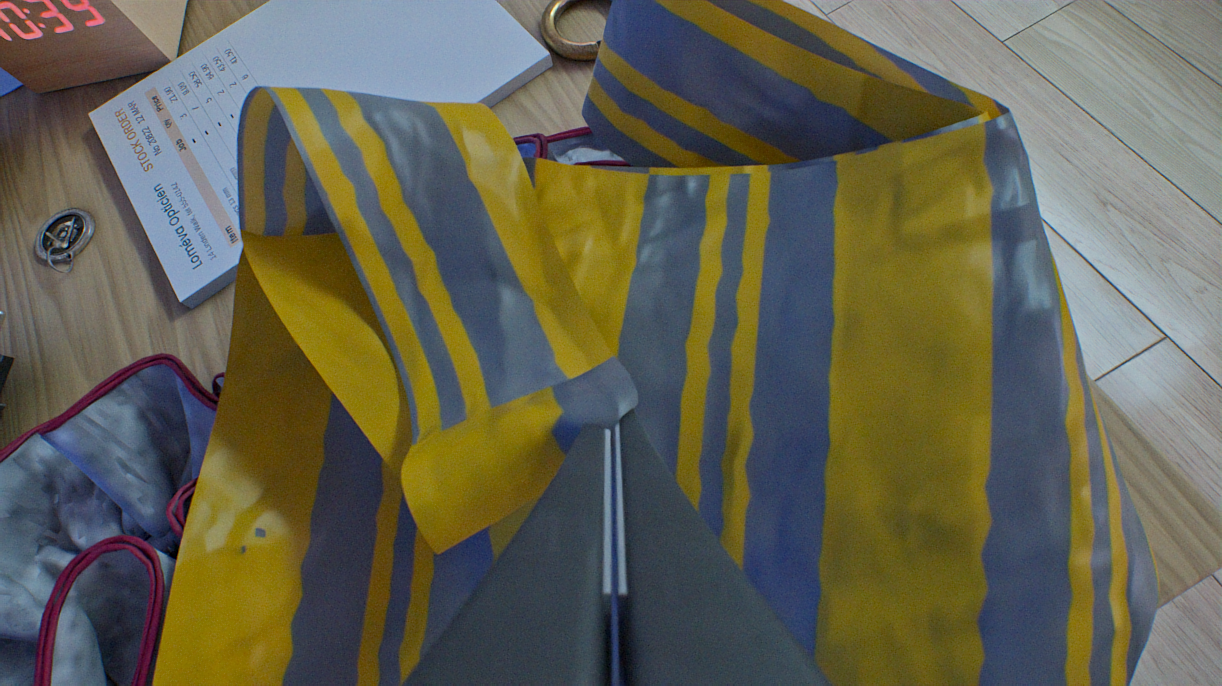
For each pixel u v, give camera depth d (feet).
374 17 1.131
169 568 0.661
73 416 0.727
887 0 4.126
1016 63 3.811
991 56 3.855
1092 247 3.333
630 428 0.474
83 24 1.095
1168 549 0.684
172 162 1.073
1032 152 3.582
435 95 1.042
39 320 1.024
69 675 0.650
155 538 0.796
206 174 1.052
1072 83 3.706
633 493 0.383
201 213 1.022
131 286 1.022
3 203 1.133
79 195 1.113
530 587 0.301
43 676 0.624
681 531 0.343
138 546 0.677
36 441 0.820
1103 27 3.815
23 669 0.785
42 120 1.199
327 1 1.165
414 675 0.252
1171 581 0.673
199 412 0.782
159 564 0.651
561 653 0.260
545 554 0.325
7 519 0.803
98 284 1.033
